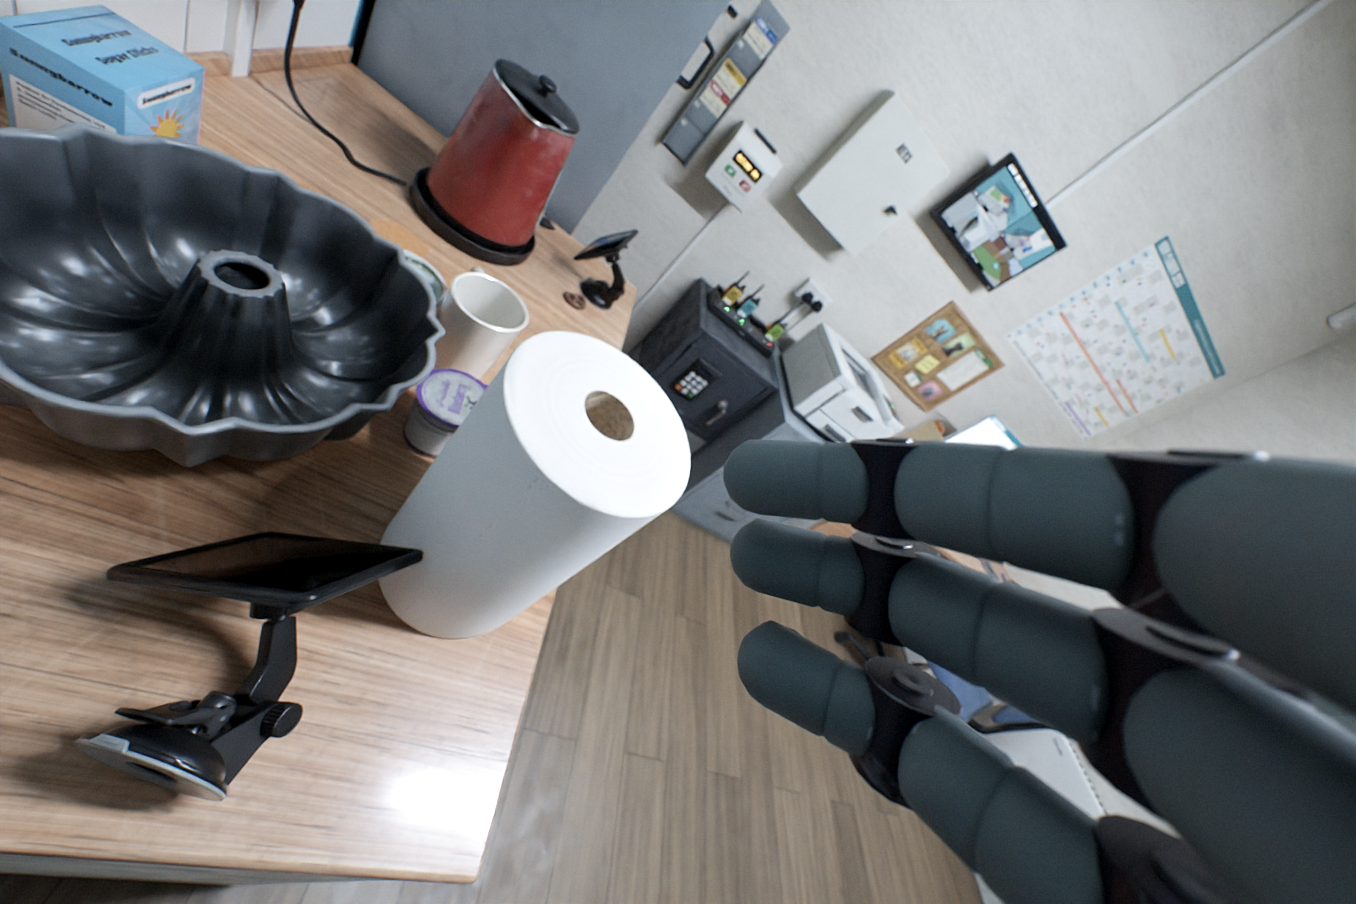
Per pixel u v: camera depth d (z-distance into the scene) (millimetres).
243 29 503
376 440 403
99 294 323
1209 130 1477
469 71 725
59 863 273
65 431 247
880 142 1444
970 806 54
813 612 2260
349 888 803
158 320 314
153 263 350
